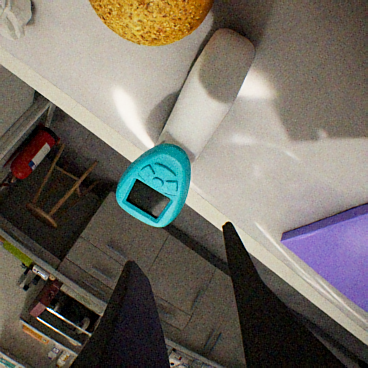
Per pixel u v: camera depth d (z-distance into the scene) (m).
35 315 2.190
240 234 0.315
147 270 2.380
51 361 2.368
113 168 2.446
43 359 2.355
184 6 0.133
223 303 2.469
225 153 0.238
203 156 0.256
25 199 2.783
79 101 0.294
